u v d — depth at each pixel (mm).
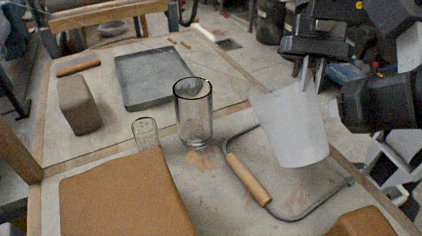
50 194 421
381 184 806
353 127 219
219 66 775
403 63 199
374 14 199
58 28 816
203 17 3233
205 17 3232
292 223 385
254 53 2415
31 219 383
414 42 185
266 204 404
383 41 1877
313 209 397
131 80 706
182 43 889
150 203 268
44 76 745
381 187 741
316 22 348
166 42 916
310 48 354
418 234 354
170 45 840
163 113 598
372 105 206
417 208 950
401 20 176
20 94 848
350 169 468
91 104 506
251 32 2816
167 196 277
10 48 1037
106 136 537
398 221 378
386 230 265
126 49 874
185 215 262
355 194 422
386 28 191
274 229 379
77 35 1829
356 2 262
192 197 424
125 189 281
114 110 607
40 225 376
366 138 1514
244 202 416
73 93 501
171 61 793
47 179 446
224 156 494
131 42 925
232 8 3489
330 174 458
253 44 2577
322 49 350
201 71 752
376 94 201
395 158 697
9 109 779
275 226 382
